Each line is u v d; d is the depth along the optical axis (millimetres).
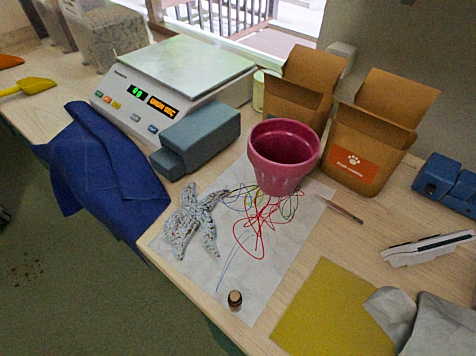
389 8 552
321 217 539
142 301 1169
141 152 633
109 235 1378
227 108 639
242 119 751
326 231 518
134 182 572
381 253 485
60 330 1087
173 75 678
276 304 427
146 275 1245
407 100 483
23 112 747
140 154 627
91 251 1317
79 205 675
